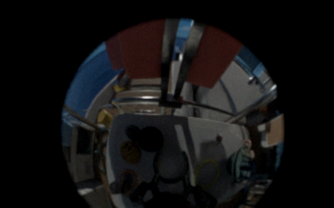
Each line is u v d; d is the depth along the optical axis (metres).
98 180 0.500
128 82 1.947
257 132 1.380
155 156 0.208
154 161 0.203
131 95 1.522
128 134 0.165
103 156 0.648
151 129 0.164
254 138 1.231
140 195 0.086
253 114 1.024
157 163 0.203
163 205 0.067
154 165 0.201
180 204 0.067
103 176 0.557
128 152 0.188
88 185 0.249
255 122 1.007
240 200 0.628
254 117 0.995
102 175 0.556
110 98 1.421
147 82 2.028
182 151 0.227
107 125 0.248
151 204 0.068
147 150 0.147
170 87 2.077
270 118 1.199
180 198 0.081
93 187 0.296
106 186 0.515
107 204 0.335
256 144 1.199
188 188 0.112
